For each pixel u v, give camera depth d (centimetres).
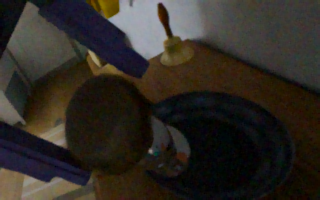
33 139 11.4
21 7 7.2
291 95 31.0
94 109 10.4
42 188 150.3
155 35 84.7
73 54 286.4
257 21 34.3
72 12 9.0
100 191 37.4
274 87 33.4
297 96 30.4
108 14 97.7
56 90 266.9
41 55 288.5
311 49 28.2
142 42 108.9
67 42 279.0
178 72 49.0
